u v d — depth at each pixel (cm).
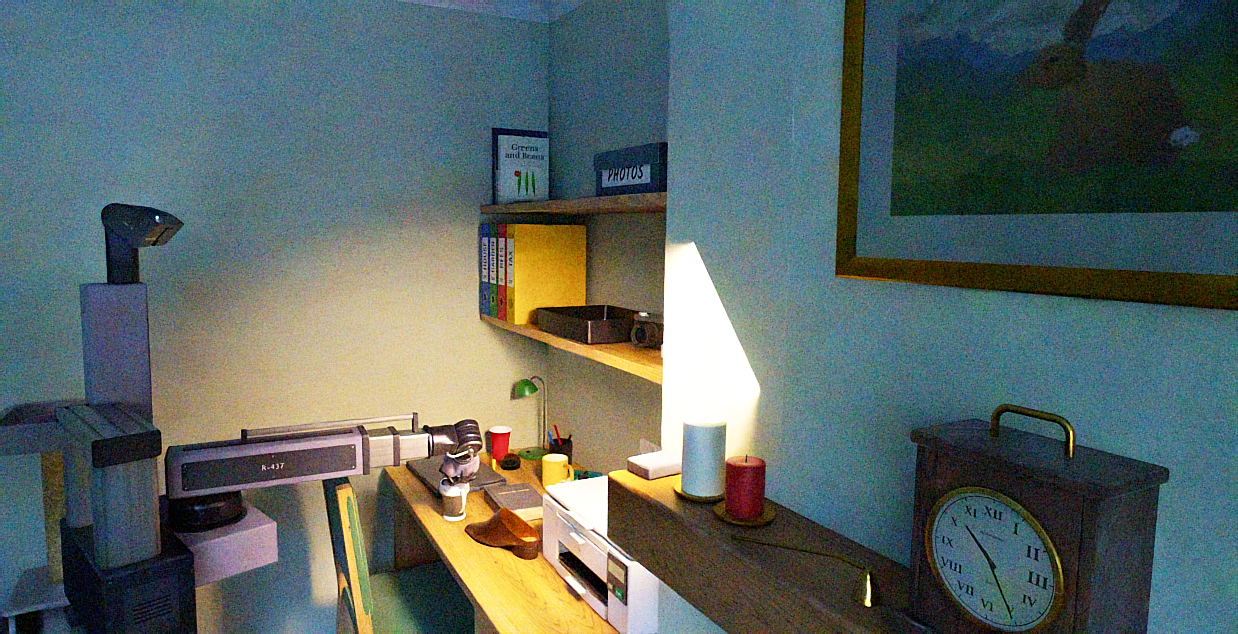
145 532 132.5
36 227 197.5
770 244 108.6
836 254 94.2
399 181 242.6
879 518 92.0
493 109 255.7
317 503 239.3
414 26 240.3
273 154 223.7
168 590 133.2
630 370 164.9
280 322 229.0
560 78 255.5
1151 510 60.3
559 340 198.8
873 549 93.0
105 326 150.0
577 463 253.6
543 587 164.4
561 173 257.3
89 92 200.4
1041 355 72.9
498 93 256.0
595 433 240.5
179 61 209.8
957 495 66.9
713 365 122.3
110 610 126.7
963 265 78.4
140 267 209.8
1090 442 69.0
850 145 91.5
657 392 205.4
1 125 192.0
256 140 221.2
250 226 222.5
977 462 65.0
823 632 78.1
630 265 216.5
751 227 112.4
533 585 165.3
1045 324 72.5
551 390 271.5
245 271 223.0
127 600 128.4
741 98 113.4
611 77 222.8
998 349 77.0
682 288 129.7
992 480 64.1
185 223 214.2
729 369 118.5
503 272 233.8
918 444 71.0
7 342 196.8
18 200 195.1
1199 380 61.0
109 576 126.5
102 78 201.5
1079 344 69.6
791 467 106.2
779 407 108.1
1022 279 72.2
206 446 153.4
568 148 251.6
